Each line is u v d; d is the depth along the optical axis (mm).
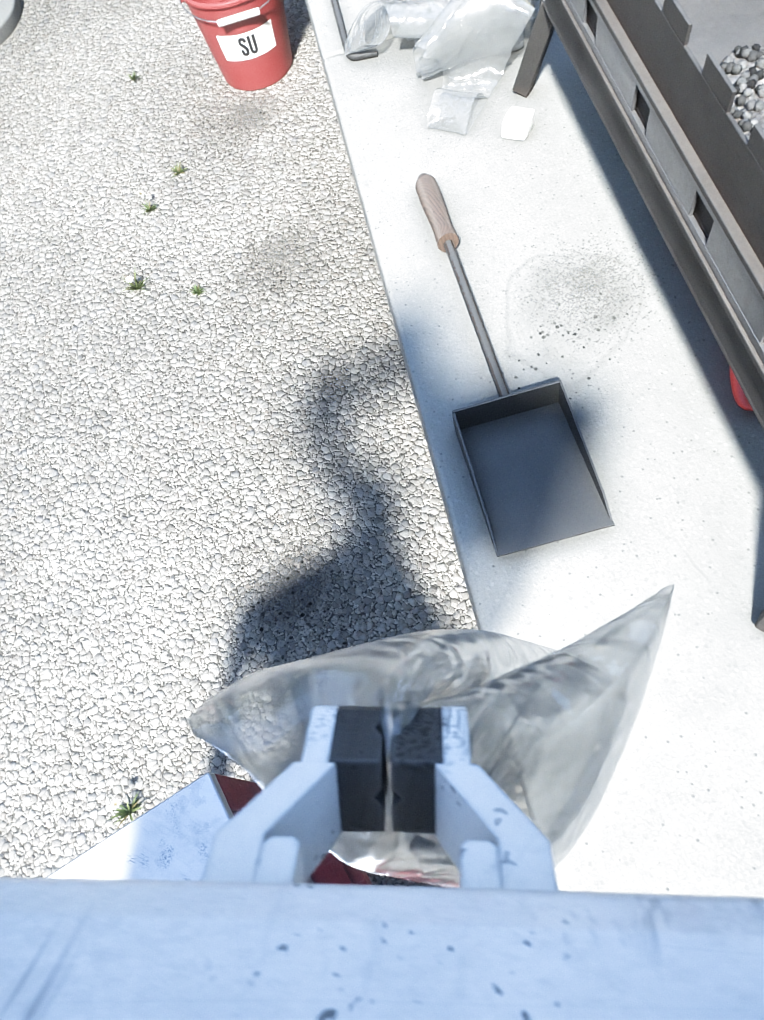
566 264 723
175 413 1737
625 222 732
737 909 91
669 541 590
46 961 88
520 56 859
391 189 806
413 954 87
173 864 660
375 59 902
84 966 87
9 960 88
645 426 635
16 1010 83
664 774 520
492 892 95
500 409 649
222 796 685
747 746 519
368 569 1488
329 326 1767
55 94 2346
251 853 110
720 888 487
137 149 2165
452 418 672
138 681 1471
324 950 88
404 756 129
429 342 712
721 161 470
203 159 2098
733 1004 81
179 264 1940
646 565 585
